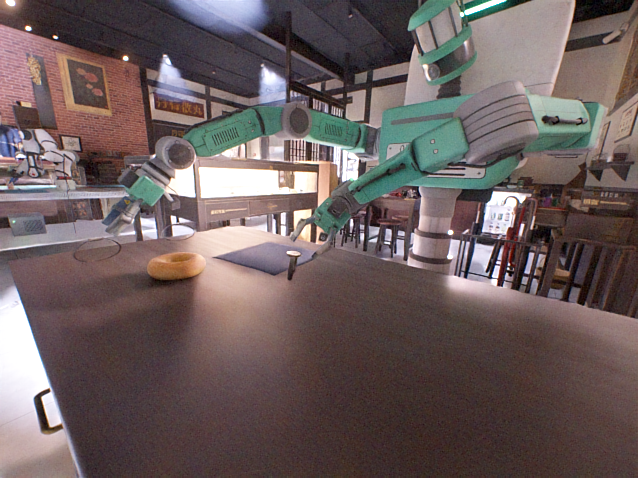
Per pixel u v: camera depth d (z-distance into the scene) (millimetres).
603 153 2817
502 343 336
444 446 204
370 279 530
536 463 194
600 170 2673
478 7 810
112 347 304
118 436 203
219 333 337
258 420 220
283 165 2095
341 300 437
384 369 284
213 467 184
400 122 820
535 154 653
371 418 226
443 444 206
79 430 207
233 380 262
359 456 195
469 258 2163
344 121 866
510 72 762
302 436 208
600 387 269
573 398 254
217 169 2221
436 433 214
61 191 2580
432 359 302
